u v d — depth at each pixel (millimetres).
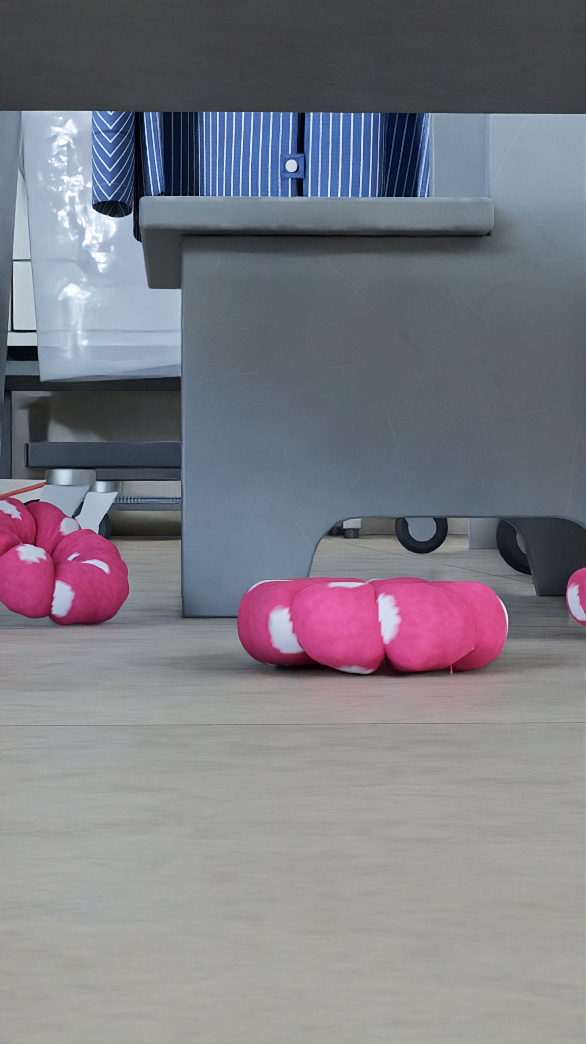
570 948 368
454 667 981
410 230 1444
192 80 1174
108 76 1163
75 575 1368
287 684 916
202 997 331
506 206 1469
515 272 1470
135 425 5735
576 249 1472
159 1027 312
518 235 1470
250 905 408
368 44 1084
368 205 1439
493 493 1470
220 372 1462
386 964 355
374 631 947
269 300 1463
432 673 975
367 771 614
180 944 372
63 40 1073
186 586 1462
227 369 1462
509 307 1470
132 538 5206
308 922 391
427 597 952
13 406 5721
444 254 1468
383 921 392
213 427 1462
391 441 1467
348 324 1465
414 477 1468
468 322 1469
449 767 623
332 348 1465
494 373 1470
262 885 429
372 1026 313
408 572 2476
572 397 1472
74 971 350
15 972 349
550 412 1471
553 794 564
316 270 1464
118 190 2130
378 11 1011
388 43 1081
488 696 856
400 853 469
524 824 511
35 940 375
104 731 725
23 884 431
